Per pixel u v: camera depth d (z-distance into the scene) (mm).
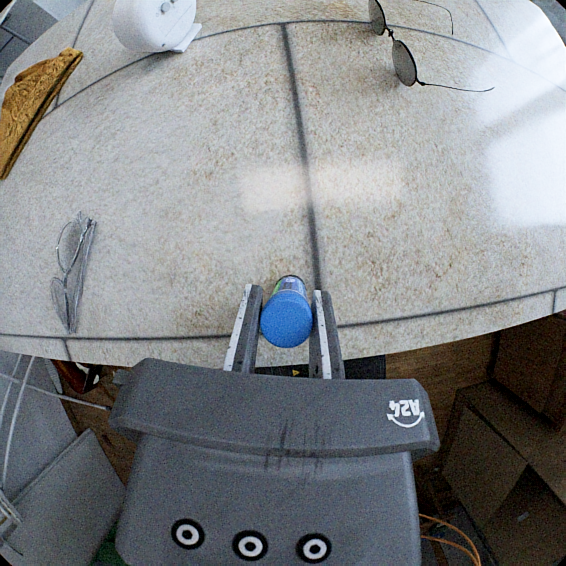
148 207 202
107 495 1010
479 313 201
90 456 1019
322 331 103
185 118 187
